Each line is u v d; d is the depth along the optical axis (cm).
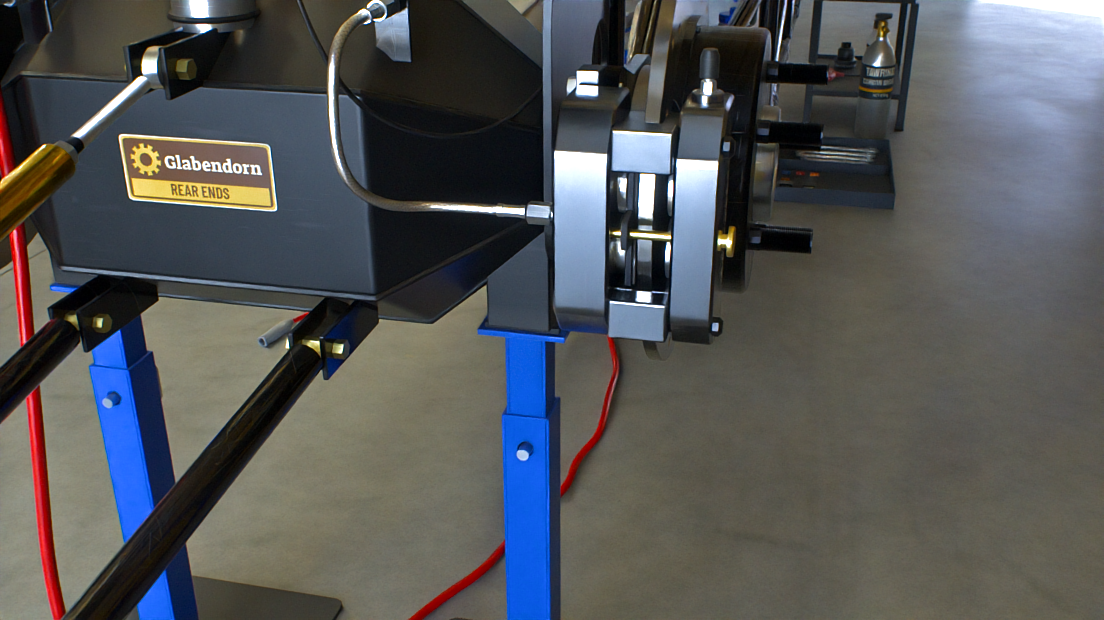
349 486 146.0
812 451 153.2
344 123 71.2
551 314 85.7
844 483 146.1
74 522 139.0
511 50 78.0
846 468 149.4
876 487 145.3
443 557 132.3
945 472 148.4
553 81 75.6
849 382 171.1
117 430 102.2
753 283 205.6
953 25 429.9
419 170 73.8
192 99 73.0
